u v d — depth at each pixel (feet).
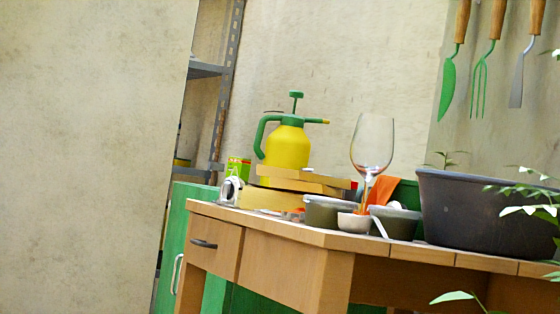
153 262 15.353
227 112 19.372
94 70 15.172
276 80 17.295
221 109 19.267
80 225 15.162
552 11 10.160
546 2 10.276
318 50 15.855
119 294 15.271
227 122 19.285
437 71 12.424
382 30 13.947
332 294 8.179
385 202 9.571
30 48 15.008
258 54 18.296
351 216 8.657
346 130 14.511
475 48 11.385
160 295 14.229
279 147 14.067
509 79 10.683
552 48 10.072
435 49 12.547
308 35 16.312
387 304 10.094
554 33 10.077
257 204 10.383
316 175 10.366
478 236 8.663
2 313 14.978
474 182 8.609
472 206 8.644
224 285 11.940
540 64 10.218
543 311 9.394
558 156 9.731
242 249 9.952
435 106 12.002
